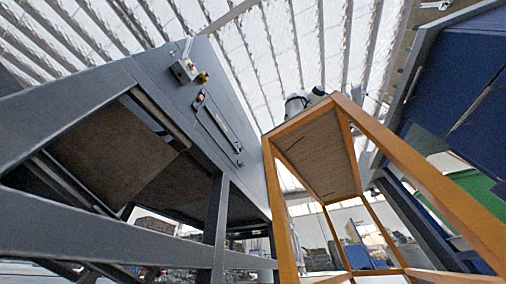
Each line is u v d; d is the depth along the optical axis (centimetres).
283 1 519.9
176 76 80.1
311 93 102.2
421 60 47.6
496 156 36.6
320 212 1592.4
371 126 35.0
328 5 519.4
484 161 39.6
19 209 21.6
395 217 1264.1
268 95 841.6
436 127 51.1
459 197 19.6
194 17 566.5
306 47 638.1
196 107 88.7
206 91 115.7
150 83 59.4
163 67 70.8
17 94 24.4
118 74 46.1
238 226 223.7
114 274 51.9
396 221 1242.3
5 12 503.0
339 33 587.7
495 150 36.4
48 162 44.2
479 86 35.9
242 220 226.1
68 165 51.6
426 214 70.6
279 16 556.2
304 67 709.1
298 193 1875.7
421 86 51.9
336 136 67.4
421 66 46.5
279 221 38.6
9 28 540.2
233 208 184.1
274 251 178.4
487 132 37.1
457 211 19.1
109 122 53.5
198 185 116.8
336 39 605.5
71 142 49.9
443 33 39.7
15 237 20.5
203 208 184.0
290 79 760.7
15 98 24.1
